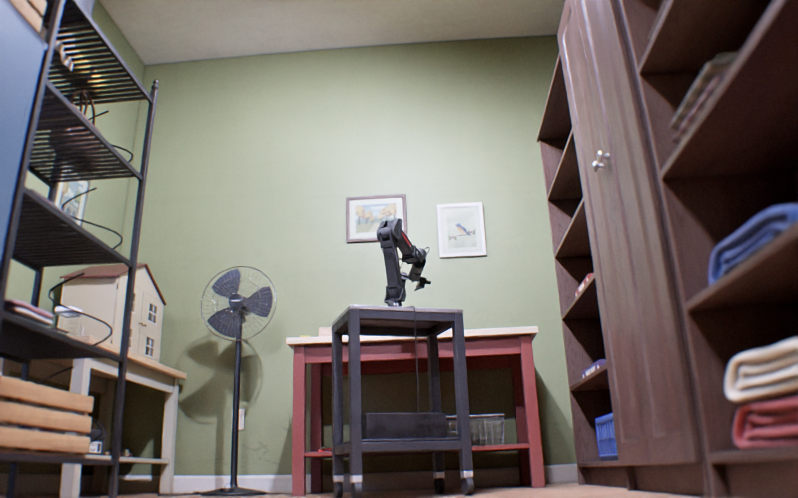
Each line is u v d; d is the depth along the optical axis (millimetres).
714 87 1343
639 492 1889
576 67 2385
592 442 2945
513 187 3967
